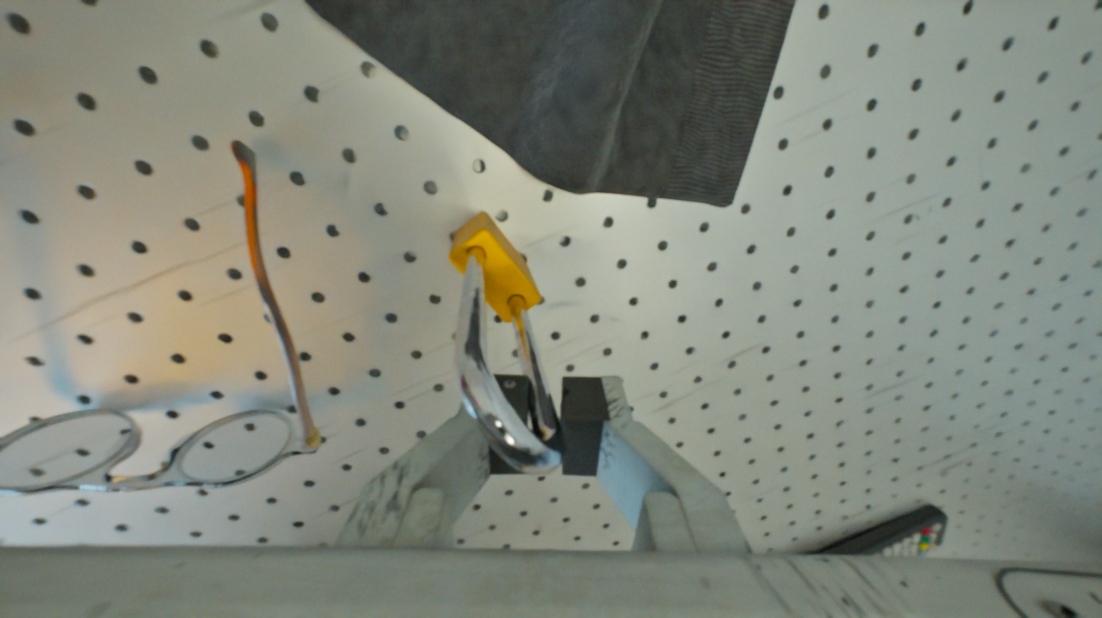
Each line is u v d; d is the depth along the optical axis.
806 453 0.289
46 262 0.155
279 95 0.146
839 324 0.243
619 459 0.072
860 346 0.254
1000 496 0.365
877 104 0.189
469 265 0.112
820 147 0.192
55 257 0.154
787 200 0.201
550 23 0.144
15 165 0.141
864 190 0.207
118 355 0.174
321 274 0.175
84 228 0.152
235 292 0.171
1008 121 0.205
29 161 0.141
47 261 0.154
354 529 0.052
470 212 0.175
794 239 0.211
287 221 0.163
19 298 0.158
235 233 0.162
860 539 0.341
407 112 0.155
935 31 0.179
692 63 0.161
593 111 0.138
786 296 0.226
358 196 0.164
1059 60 0.196
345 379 0.198
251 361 0.185
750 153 0.187
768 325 0.233
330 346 0.189
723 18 0.156
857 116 0.189
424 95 0.154
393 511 0.055
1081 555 0.452
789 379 0.255
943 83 0.190
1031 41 0.190
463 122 0.158
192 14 0.133
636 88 0.160
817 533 0.337
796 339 0.241
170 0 0.130
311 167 0.157
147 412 0.187
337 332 0.187
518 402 0.079
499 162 0.169
